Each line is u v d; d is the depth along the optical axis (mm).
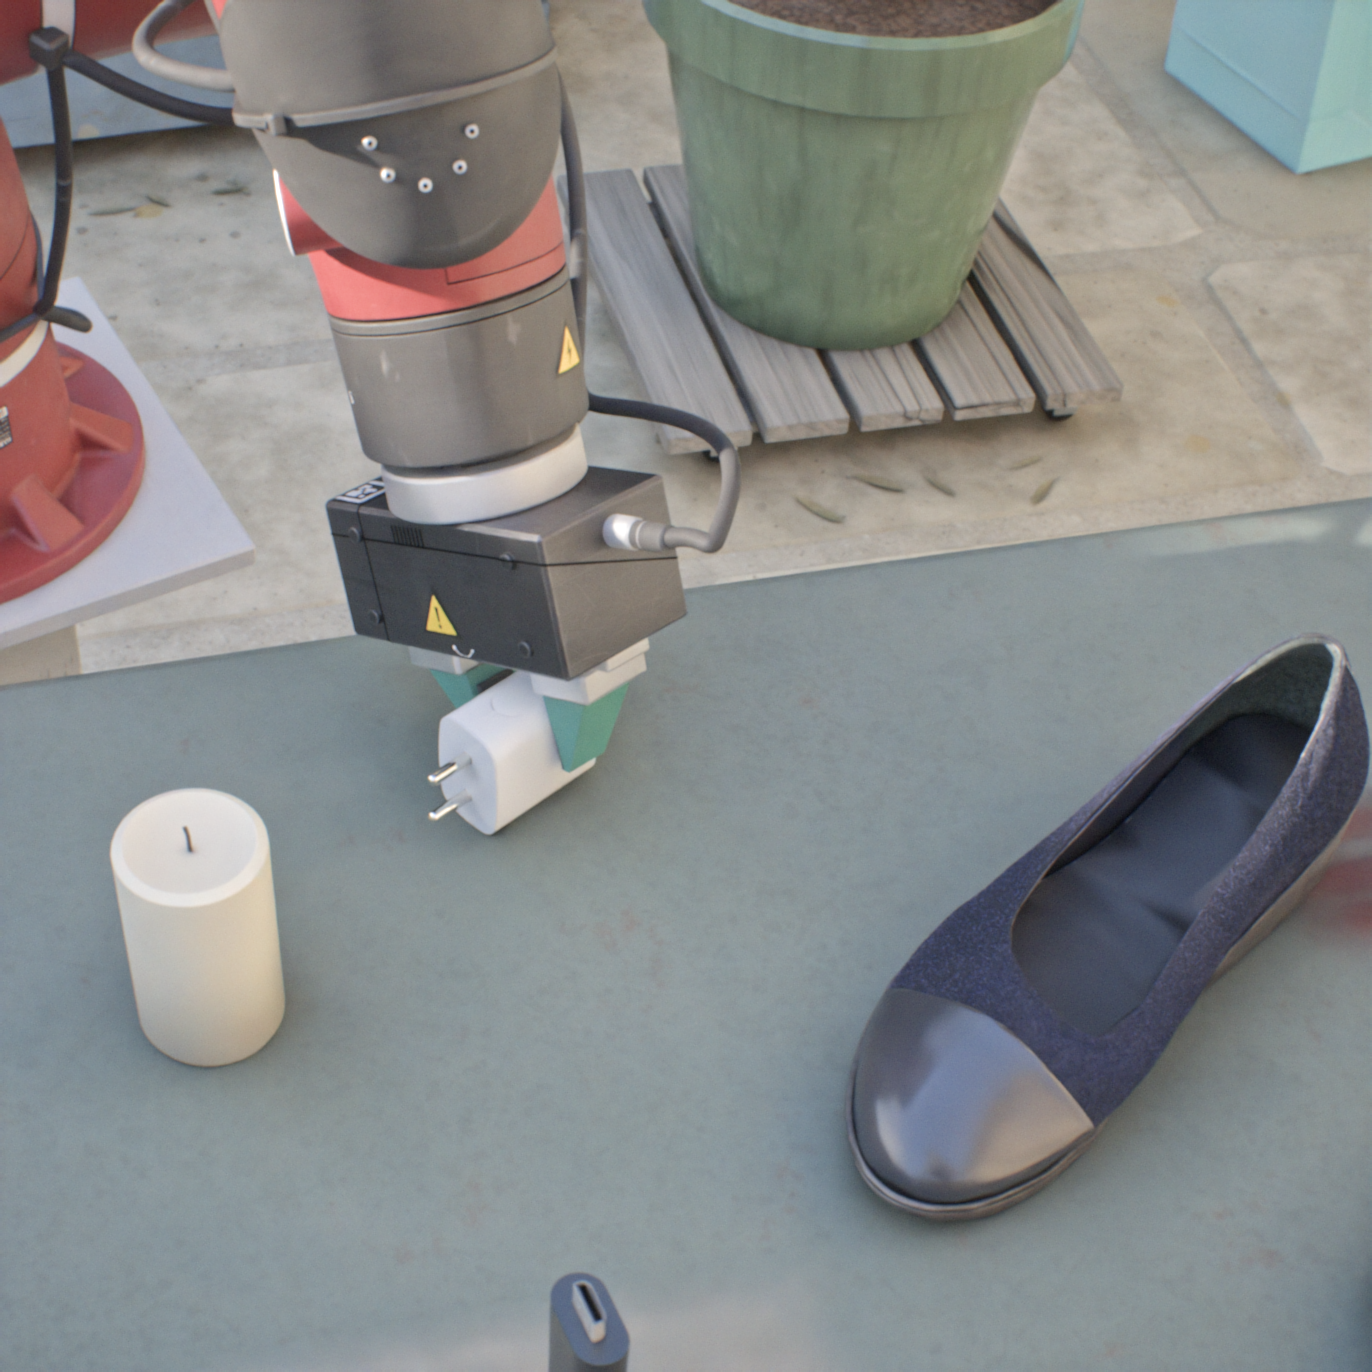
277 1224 739
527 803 861
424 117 622
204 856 740
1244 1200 765
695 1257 740
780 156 2030
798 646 943
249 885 731
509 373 779
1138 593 978
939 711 922
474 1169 759
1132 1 2926
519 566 787
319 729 896
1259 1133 785
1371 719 932
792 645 944
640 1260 738
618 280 2266
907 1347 720
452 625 826
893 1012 775
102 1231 732
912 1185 733
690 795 883
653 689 921
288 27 604
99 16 816
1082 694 933
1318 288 2480
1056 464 2232
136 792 867
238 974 752
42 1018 790
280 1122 767
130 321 2314
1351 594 986
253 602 2033
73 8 806
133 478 1072
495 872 850
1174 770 849
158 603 2025
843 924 842
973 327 2245
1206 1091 797
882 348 2211
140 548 1052
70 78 2407
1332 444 2284
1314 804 792
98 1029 789
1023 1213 758
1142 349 2376
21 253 987
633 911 841
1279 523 1017
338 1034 794
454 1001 807
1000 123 2034
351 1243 736
